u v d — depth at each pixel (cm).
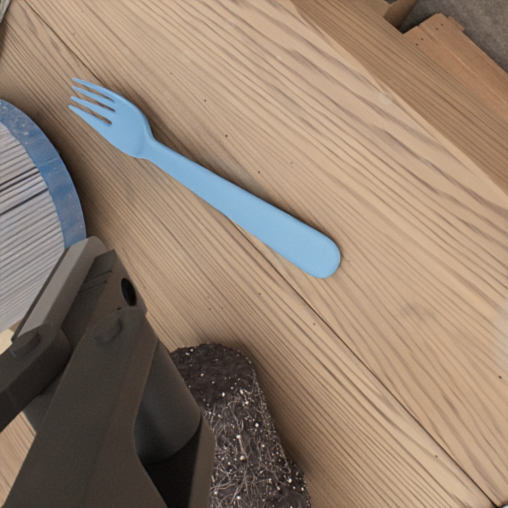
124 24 31.8
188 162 30.3
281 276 30.4
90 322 12.0
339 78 25.1
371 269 26.7
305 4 26.0
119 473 7.7
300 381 31.3
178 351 33.4
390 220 25.4
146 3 30.5
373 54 25.4
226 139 29.7
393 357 27.3
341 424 30.4
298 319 30.2
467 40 99.1
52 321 12.2
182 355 33.0
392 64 25.4
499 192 22.4
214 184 29.6
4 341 38.3
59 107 37.4
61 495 7.2
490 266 23.3
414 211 24.7
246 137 28.9
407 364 26.9
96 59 34.0
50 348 10.7
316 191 27.3
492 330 24.0
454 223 23.8
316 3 26.4
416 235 24.9
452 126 24.0
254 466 28.5
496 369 24.4
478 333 24.4
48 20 35.6
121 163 35.2
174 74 30.7
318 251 27.4
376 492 30.2
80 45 34.5
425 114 23.8
